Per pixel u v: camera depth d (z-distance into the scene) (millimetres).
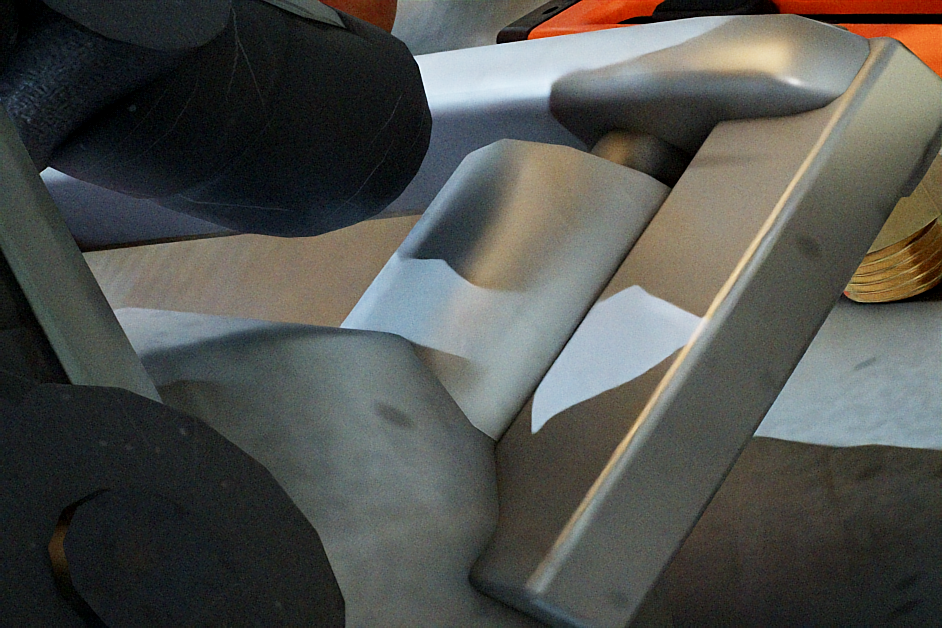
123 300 313
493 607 102
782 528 150
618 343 107
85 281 68
